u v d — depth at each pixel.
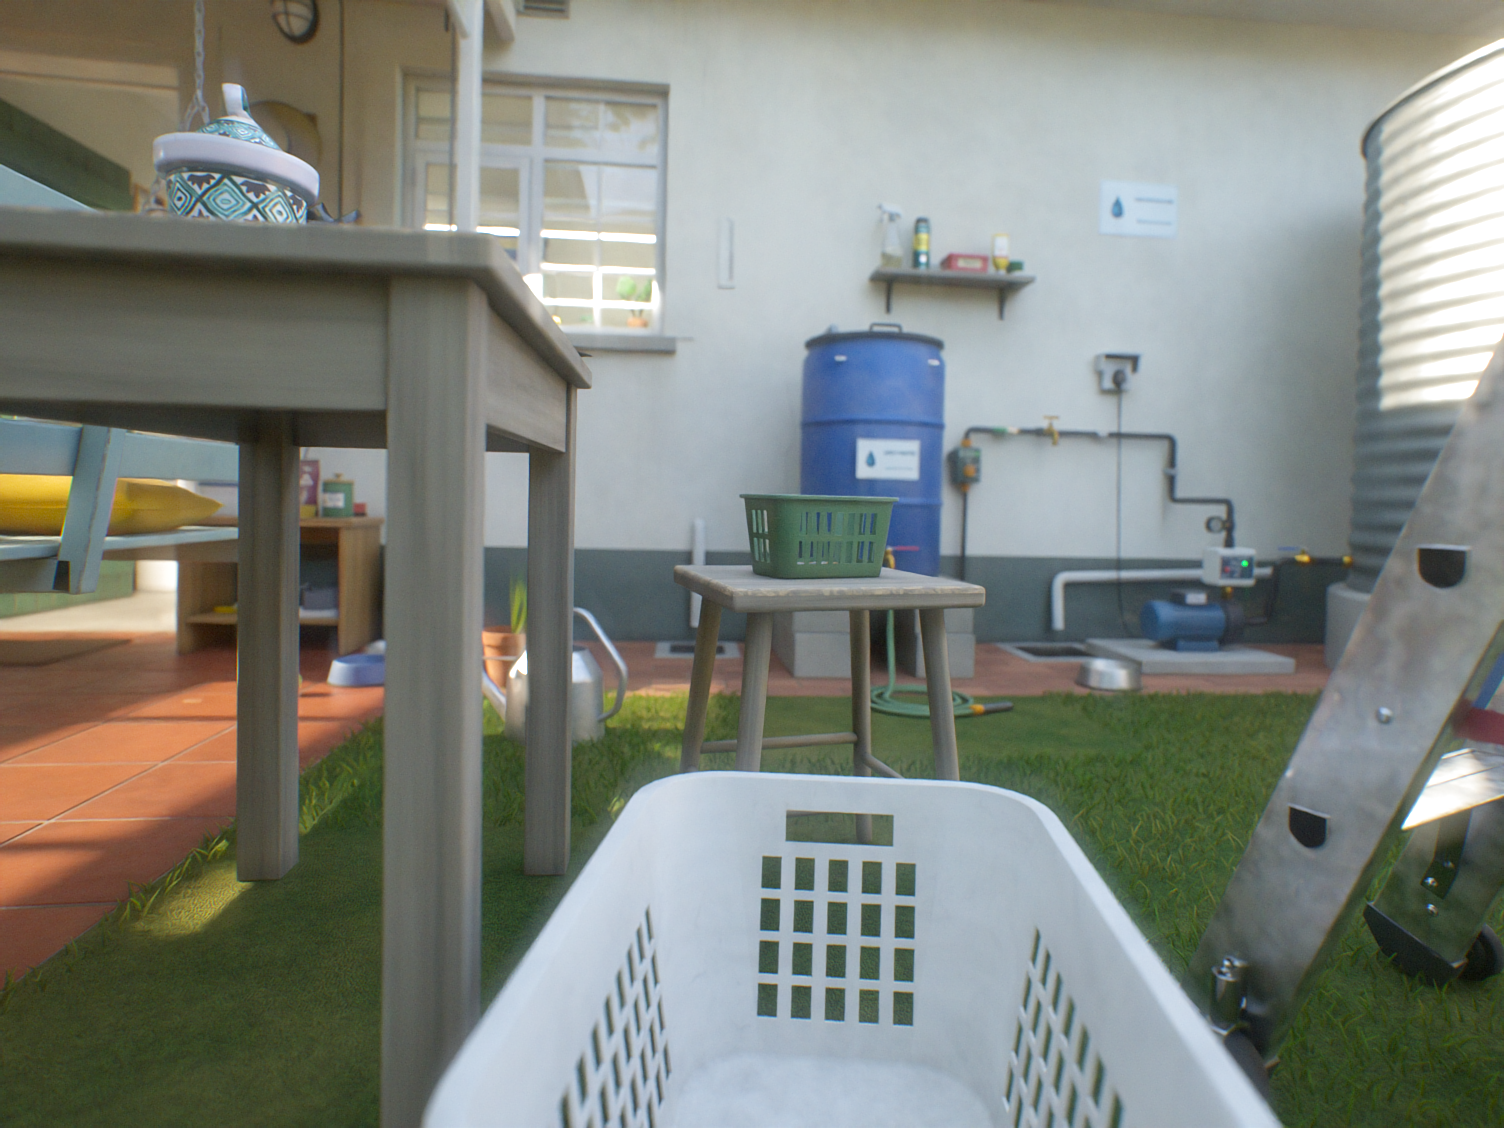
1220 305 3.498
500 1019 0.462
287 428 1.199
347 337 0.629
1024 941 0.761
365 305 0.630
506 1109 0.438
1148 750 1.968
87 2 3.007
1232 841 1.392
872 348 2.719
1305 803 0.764
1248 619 3.092
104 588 3.917
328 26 3.094
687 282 3.250
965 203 3.369
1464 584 0.664
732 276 3.272
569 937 0.556
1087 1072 0.578
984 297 3.389
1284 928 0.779
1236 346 3.511
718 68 3.249
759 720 1.031
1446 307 2.608
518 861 1.292
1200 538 3.520
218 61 3.046
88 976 0.967
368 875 1.229
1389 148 2.876
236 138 0.914
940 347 2.891
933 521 2.823
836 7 3.291
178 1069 0.817
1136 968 0.532
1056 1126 0.615
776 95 3.276
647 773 1.724
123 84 3.170
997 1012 0.794
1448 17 3.445
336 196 3.115
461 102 2.551
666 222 3.235
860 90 3.311
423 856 0.639
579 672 1.889
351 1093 0.787
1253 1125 0.399
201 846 1.296
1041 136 3.395
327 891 1.177
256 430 1.175
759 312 3.295
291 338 0.625
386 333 0.632
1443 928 1.005
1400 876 1.042
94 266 0.609
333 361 0.629
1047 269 3.414
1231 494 3.529
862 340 2.735
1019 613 3.437
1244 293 3.508
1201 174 3.472
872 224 3.332
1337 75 3.522
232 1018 0.894
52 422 1.847
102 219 0.583
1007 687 2.616
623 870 0.695
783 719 2.178
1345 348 3.564
